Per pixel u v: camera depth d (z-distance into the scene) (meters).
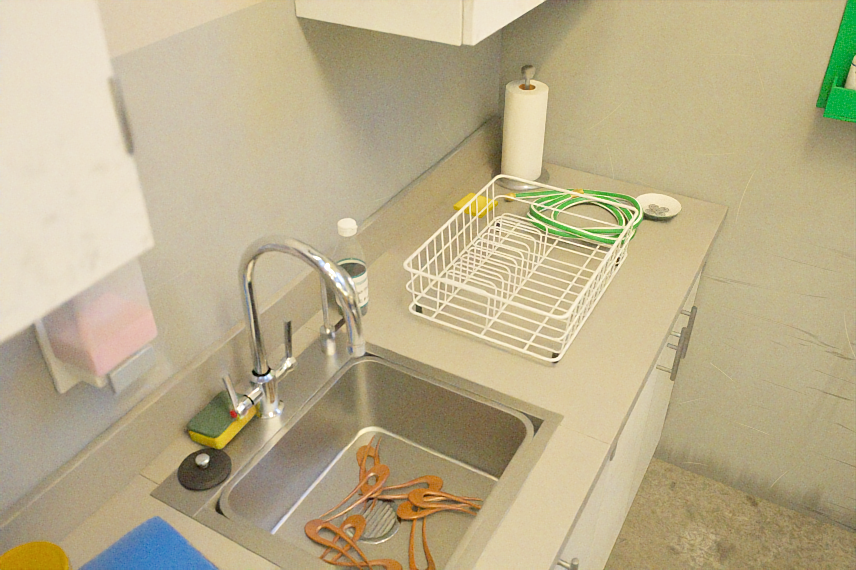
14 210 0.523
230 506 1.124
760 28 1.600
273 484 1.226
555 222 1.640
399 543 1.237
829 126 1.630
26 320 0.557
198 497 1.113
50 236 0.554
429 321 1.455
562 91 1.897
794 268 1.831
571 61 1.846
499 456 1.318
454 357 1.370
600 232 1.648
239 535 1.060
